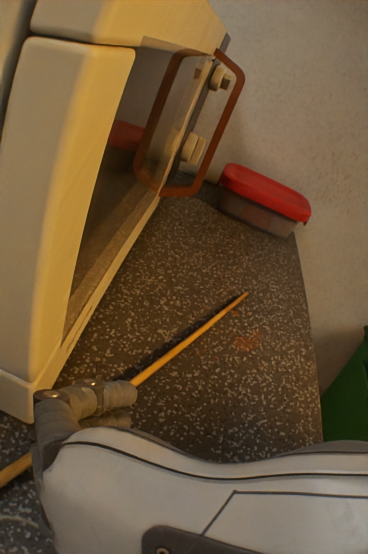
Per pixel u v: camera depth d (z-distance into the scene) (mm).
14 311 142
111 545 58
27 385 172
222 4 473
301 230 682
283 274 482
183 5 134
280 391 314
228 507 54
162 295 362
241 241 512
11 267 129
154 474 63
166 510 57
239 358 330
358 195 620
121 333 305
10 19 78
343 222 655
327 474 52
